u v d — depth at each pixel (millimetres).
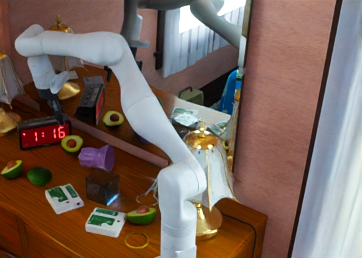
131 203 1774
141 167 1941
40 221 1643
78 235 1618
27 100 2235
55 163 1898
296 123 1630
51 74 1689
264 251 1925
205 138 1549
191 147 1534
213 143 1547
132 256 1578
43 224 1634
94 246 1589
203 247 1648
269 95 1633
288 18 1490
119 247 1601
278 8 1491
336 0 1377
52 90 1673
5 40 2144
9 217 1723
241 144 1765
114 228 1627
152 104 1407
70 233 1619
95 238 1618
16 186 1765
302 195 1707
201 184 1385
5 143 1960
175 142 1405
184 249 1465
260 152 1742
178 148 1405
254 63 1609
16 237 1764
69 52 1477
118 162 1949
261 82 1626
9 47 2149
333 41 1432
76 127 2140
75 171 1875
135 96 1402
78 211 1707
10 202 1694
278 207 1805
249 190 1834
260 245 1855
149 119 1391
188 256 1489
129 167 1933
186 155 1399
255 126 1707
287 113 1630
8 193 1729
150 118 1392
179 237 1436
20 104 2203
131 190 1829
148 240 1634
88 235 1624
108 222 1644
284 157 1705
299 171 1701
